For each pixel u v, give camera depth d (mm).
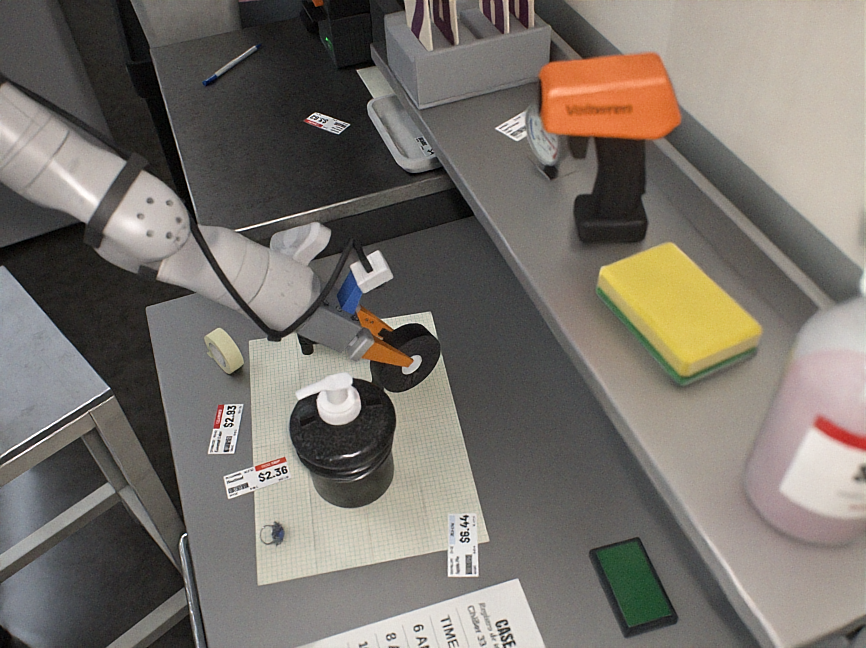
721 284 646
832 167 566
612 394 575
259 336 1037
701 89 682
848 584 473
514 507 853
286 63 1391
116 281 2383
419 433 923
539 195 733
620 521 837
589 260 672
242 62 1399
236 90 1337
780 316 618
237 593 800
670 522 834
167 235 694
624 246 682
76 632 1661
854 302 410
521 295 1069
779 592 472
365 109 1282
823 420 418
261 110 1292
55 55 2186
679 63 700
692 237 686
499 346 1009
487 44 812
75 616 1685
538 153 752
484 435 918
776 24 577
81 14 3586
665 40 710
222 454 914
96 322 2271
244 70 1380
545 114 593
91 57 3315
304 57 1403
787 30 569
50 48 2169
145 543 1794
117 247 697
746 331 572
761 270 624
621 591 772
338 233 1197
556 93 579
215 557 828
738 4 608
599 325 621
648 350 598
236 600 795
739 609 480
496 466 889
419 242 1149
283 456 909
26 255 2480
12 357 1121
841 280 590
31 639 1655
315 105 1296
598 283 632
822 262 603
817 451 432
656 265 621
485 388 964
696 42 670
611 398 574
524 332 1023
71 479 1916
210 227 774
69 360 1113
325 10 1321
